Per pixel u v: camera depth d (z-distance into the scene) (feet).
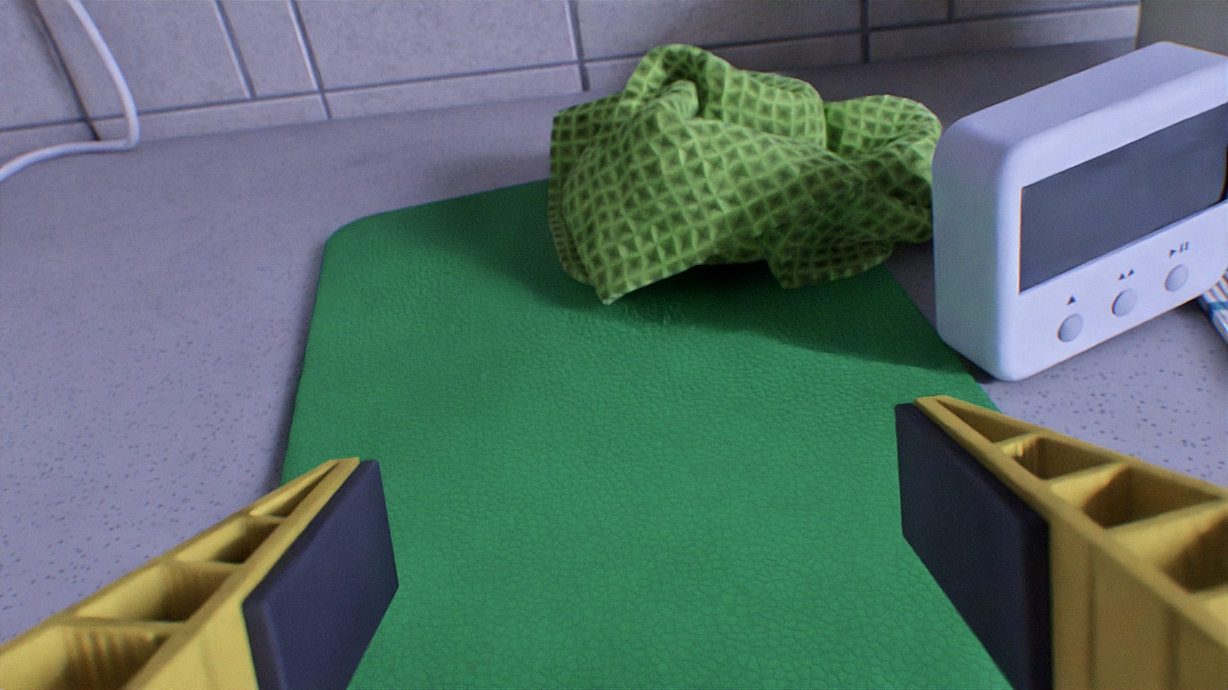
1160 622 0.170
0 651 0.201
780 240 1.070
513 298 1.195
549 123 1.686
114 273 1.457
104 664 0.211
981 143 0.846
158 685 0.182
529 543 0.852
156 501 0.999
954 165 0.865
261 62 1.835
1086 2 1.624
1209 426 0.865
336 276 1.310
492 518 0.884
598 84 1.794
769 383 0.985
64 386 1.211
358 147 1.728
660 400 0.989
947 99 1.527
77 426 1.133
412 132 1.749
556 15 1.729
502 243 1.316
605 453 0.935
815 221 1.053
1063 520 0.208
